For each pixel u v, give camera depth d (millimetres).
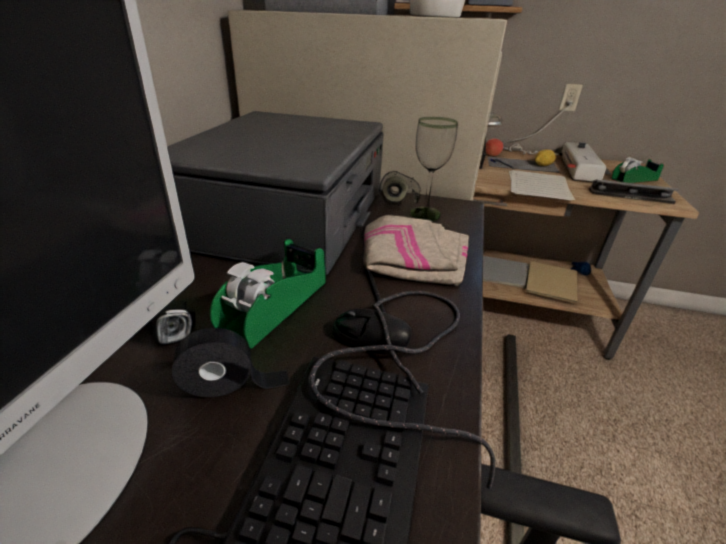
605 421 1615
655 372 1850
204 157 696
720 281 2151
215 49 1008
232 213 685
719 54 1690
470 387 507
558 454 1487
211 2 964
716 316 2218
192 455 419
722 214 1988
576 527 597
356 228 869
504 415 1625
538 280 2033
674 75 1763
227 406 472
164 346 552
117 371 512
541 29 1803
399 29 899
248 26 978
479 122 953
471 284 701
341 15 915
